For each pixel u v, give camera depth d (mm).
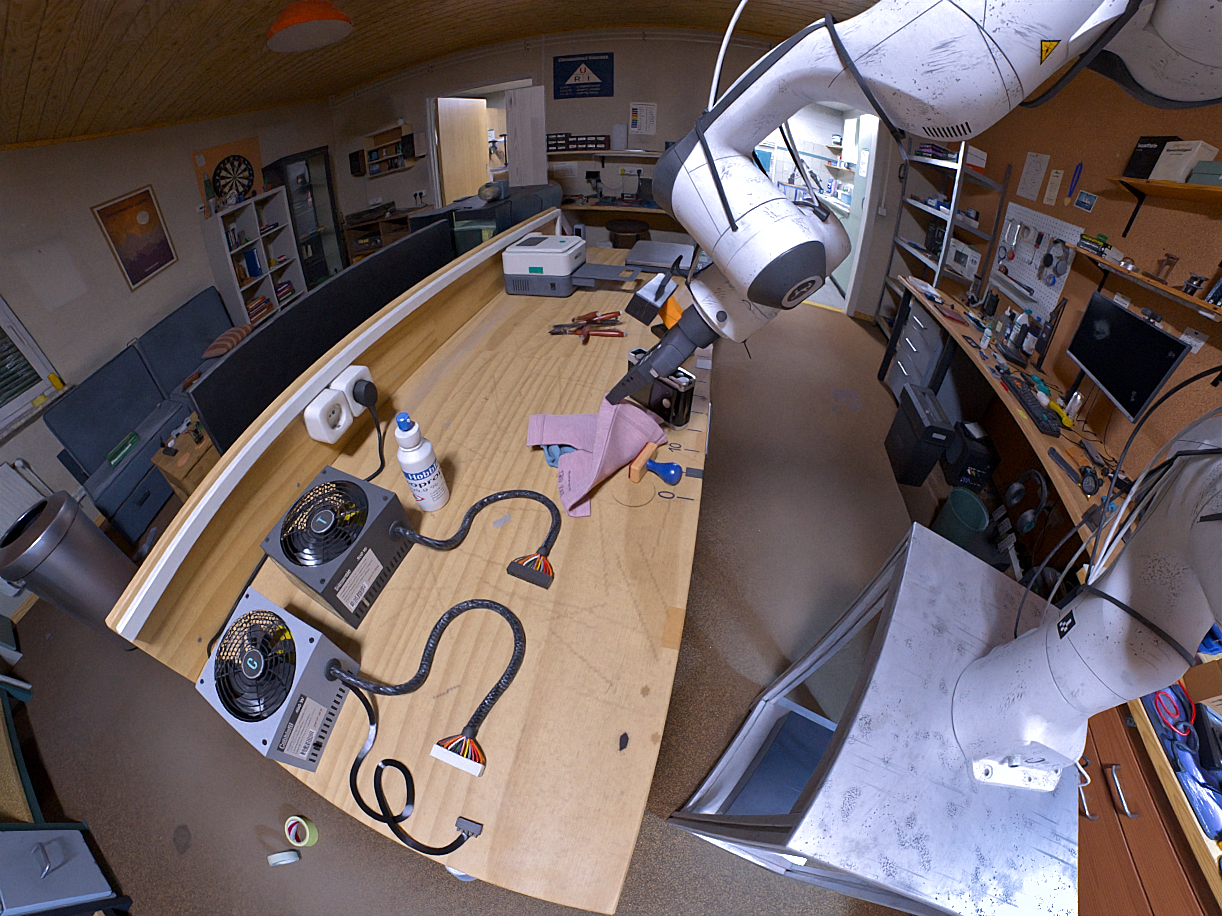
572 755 325
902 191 2191
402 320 723
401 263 918
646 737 339
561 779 306
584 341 871
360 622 411
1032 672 196
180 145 1272
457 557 489
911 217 2386
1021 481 931
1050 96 81
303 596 427
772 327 2868
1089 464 754
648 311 415
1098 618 141
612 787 301
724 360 2480
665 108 2407
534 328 922
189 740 717
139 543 1312
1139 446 647
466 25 1608
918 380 1890
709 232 311
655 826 815
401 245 894
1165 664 85
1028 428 885
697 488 572
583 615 438
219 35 645
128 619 207
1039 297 1218
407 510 540
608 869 237
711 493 1706
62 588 572
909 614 384
